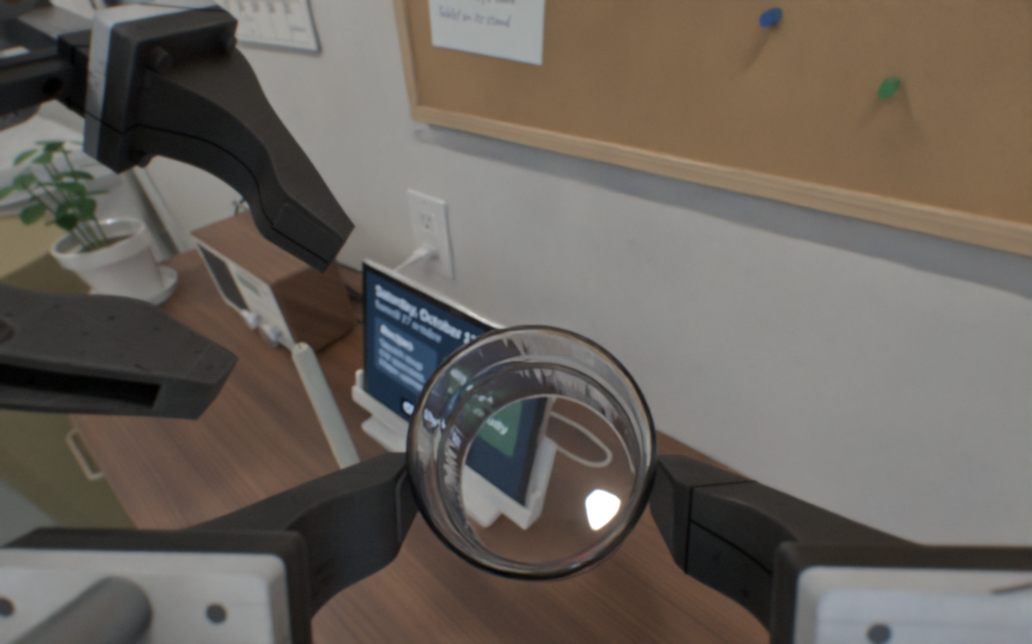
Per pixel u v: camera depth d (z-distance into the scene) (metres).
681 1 0.300
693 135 0.338
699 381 0.468
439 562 0.430
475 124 0.459
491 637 0.381
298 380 0.623
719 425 0.481
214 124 0.139
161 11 0.125
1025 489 0.330
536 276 0.542
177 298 0.789
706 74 0.313
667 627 0.382
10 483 1.055
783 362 0.399
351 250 0.810
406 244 0.686
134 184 2.656
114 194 1.420
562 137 0.403
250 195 0.150
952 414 0.335
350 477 0.114
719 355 0.437
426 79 0.476
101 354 0.085
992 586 0.054
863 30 0.254
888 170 0.278
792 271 0.355
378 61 0.526
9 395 0.088
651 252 0.426
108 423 0.578
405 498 0.120
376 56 0.524
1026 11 0.216
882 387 0.357
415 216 0.625
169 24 0.125
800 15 0.267
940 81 0.245
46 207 0.640
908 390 0.346
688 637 0.376
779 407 0.424
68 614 0.052
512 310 0.605
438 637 0.383
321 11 0.543
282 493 0.104
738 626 0.380
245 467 0.520
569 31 0.357
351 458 0.496
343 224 0.145
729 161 0.332
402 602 0.405
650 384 0.514
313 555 0.098
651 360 0.495
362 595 0.411
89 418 0.586
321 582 0.100
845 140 0.283
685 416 0.505
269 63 0.671
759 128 0.309
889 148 0.272
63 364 0.081
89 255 0.682
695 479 0.110
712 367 0.449
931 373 0.330
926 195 0.272
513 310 0.603
